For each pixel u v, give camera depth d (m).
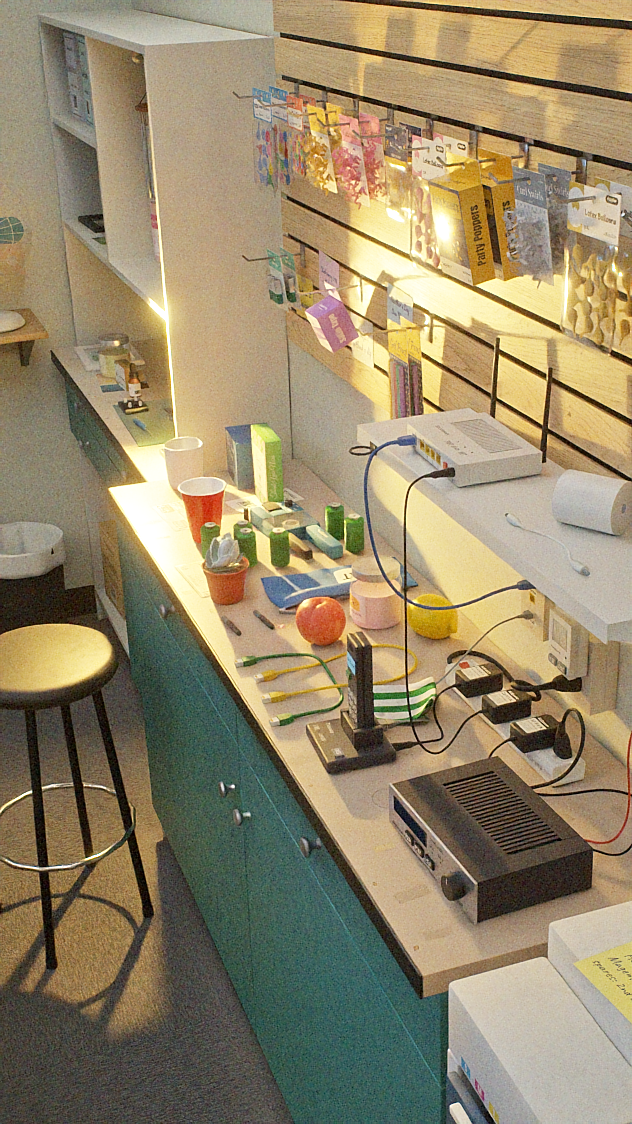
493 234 1.906
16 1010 2.913
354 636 1.983
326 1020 2.163
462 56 2.042
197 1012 2.884
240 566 2.480
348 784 1.965
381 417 2.649
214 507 2.710
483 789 1.831
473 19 1.992
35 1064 2.776
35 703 2.771
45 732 3.904
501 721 2.028
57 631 2.999
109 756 2.985
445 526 2.448
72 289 4.082
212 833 2.755
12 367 4.174
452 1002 1.391
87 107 3.643
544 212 1.750
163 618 2.725
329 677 2.245
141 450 3.320
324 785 1.965
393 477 2.644
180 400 3.074
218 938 2.880
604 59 1.697
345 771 1.995
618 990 1.320
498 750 2.032
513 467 1.910
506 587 2.104
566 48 1.774
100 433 3.763
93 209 4.015
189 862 3.048
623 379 1.773
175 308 2.990
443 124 2.136
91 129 3.602
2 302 4.091
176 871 3.308
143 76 3.355
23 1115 2.662
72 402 4.122
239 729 2.381
